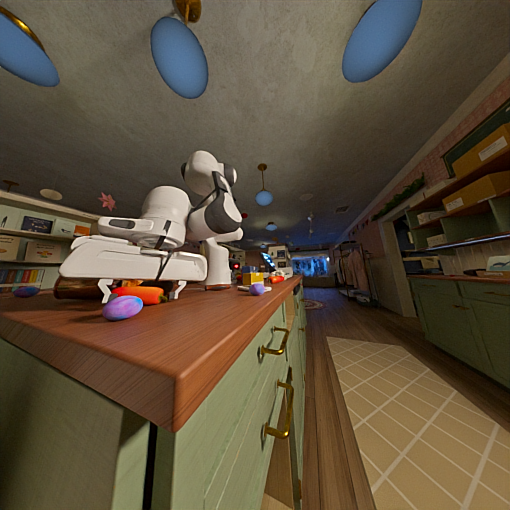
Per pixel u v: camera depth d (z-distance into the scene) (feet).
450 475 1.636
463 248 4.125
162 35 1.560
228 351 0.374
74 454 0.298
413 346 4.373
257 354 0.778
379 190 7.461
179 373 0.247
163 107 3.540
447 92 3.348
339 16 2.317
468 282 2.994
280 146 4.712
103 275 0.660
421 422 2.205
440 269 9.009
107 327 0.464
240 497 0.501
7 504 0.357
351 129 4.187
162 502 0.276
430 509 1.408
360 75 2.616
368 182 6.756
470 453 1.827
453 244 3.657
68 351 0.377
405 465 1.727
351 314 7.617
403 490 1.532
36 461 0.343
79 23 2.335
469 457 1.788
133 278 0.733
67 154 4.864
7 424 0.433
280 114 3.749
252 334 0.527
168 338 0.378
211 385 0.303
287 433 0.694
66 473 0.296
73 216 4.096
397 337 4.966
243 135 4.307
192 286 1.799
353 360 3.743
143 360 0.285
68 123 3.871
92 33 2.434
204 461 0.352
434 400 2.568
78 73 2.914
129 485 0.265
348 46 2.352
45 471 0.324
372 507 1.431
